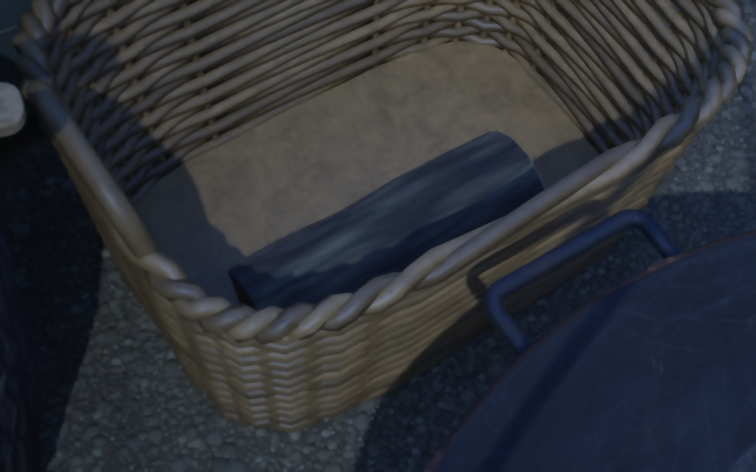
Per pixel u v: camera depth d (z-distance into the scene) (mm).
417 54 1421
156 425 1190
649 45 1267
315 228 1235
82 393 1195
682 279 935
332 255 1212
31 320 1223
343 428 1213
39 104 960
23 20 1061
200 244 1273
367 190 1328
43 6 1067
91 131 1179
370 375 1159
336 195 1320
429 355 1202
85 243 1270
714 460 981
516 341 897
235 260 1269
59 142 951
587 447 937
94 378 1204
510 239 1054
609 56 1329
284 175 1324
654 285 924
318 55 1339
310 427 1209
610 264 1338
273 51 1296
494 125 1389
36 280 1244
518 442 892
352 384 1143
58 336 1219
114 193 935
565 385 910
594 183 1065
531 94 1416
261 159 1329
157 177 1301
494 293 913
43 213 1279
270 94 1338
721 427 983
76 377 1202
